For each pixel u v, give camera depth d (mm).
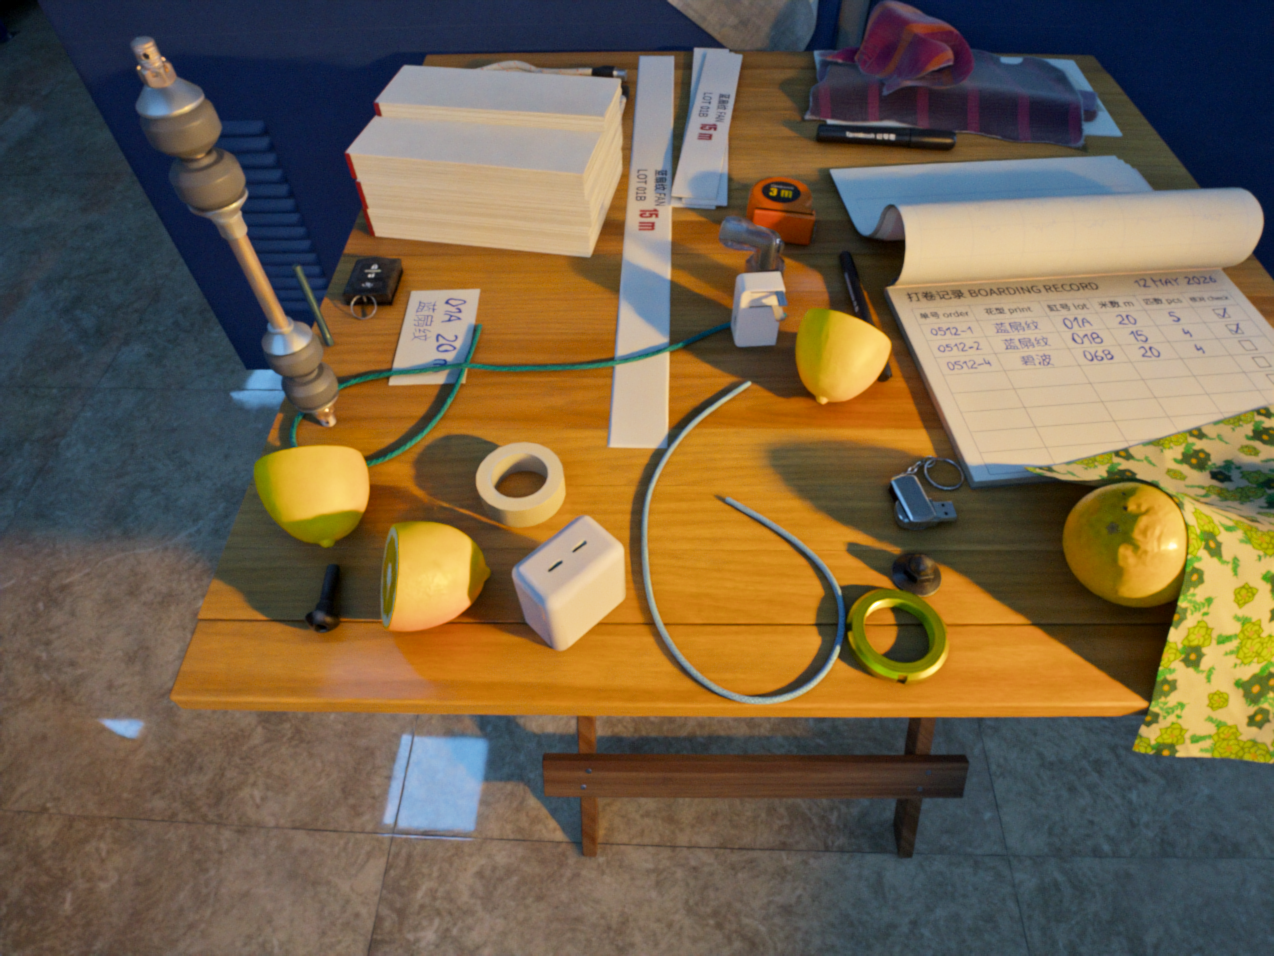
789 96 790
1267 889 917
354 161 597
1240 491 451
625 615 428
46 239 1787
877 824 976
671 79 815
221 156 363
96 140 2071
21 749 1044
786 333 567
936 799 993
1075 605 427
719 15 860
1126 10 837
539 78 637
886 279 604
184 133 337
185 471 1345
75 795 1006
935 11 850
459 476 489
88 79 944
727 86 790
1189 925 896
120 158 2008
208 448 1377
